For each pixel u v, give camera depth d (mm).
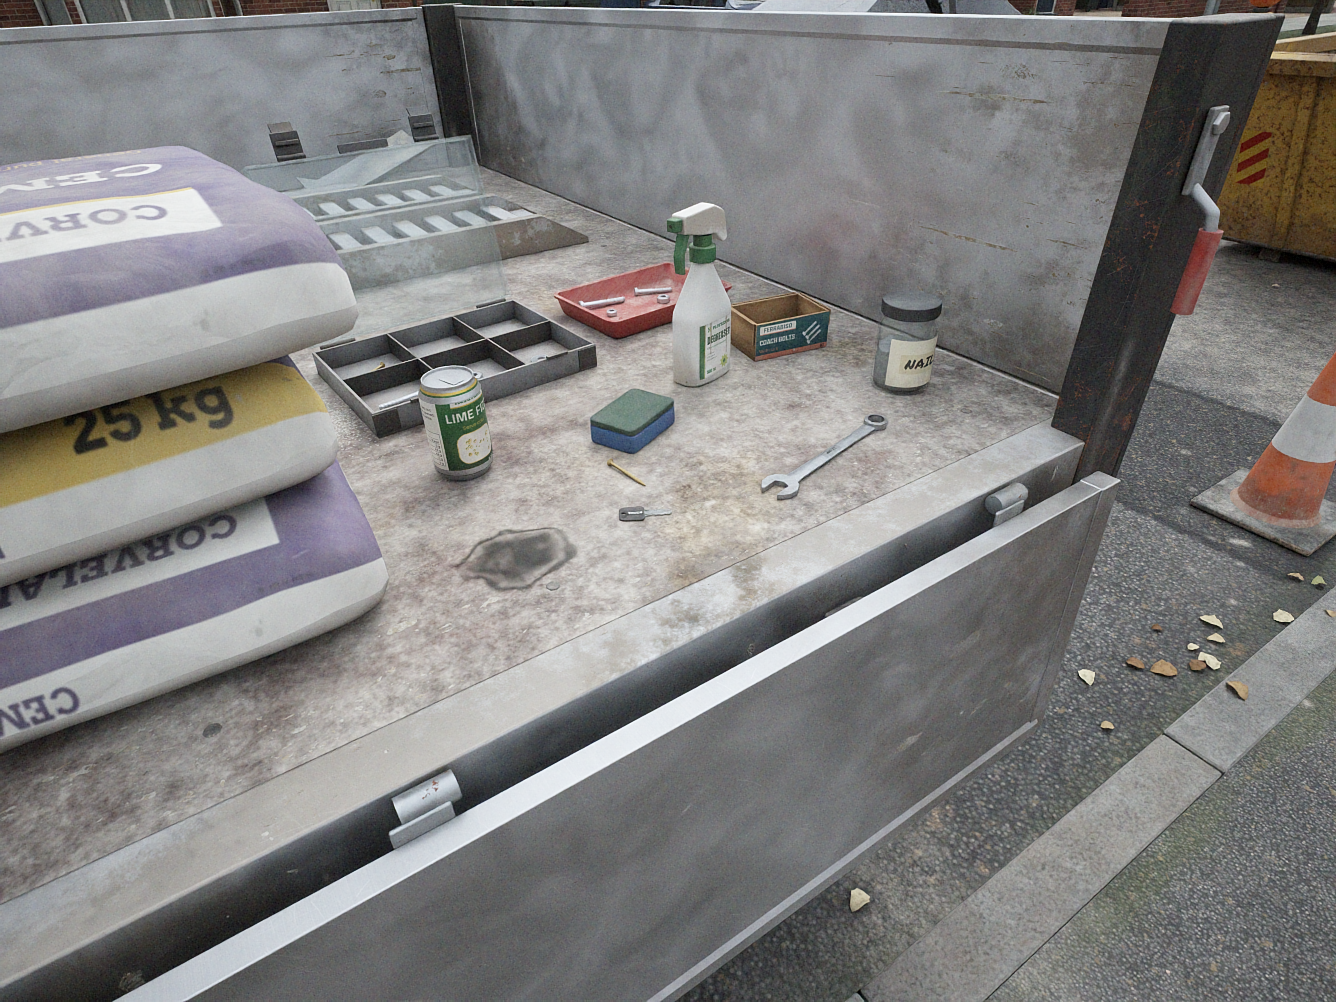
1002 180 935
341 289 536
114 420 523
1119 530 2248
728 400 988
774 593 677
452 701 587
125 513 523
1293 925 1320
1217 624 1910
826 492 808
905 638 735
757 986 1267
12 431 504
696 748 619
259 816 510
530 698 587
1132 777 1565
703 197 1441
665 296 1281
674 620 653
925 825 1495
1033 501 873
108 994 472
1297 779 1554
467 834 522
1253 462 2527
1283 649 1839
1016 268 958
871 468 844
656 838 645
